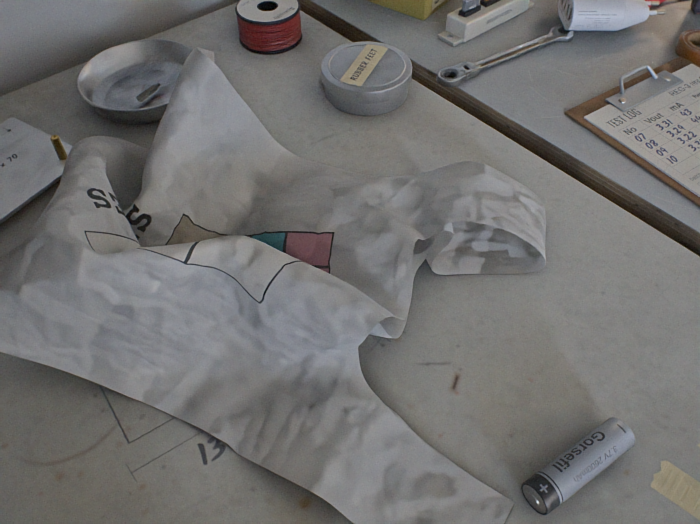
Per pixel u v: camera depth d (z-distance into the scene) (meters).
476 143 0.513
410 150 0.507
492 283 0.420
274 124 0.527
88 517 0.319
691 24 0.638
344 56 0.547
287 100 0.549
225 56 0.593
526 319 0.401
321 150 0.506
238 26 0.600
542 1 0.665
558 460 0.324
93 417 0.355
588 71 0.581
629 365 0.379
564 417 0.357
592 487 0.331
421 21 0.637
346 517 0.321
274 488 0.330
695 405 0.362
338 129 0.524
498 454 0.343
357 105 0.527
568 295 0.413
